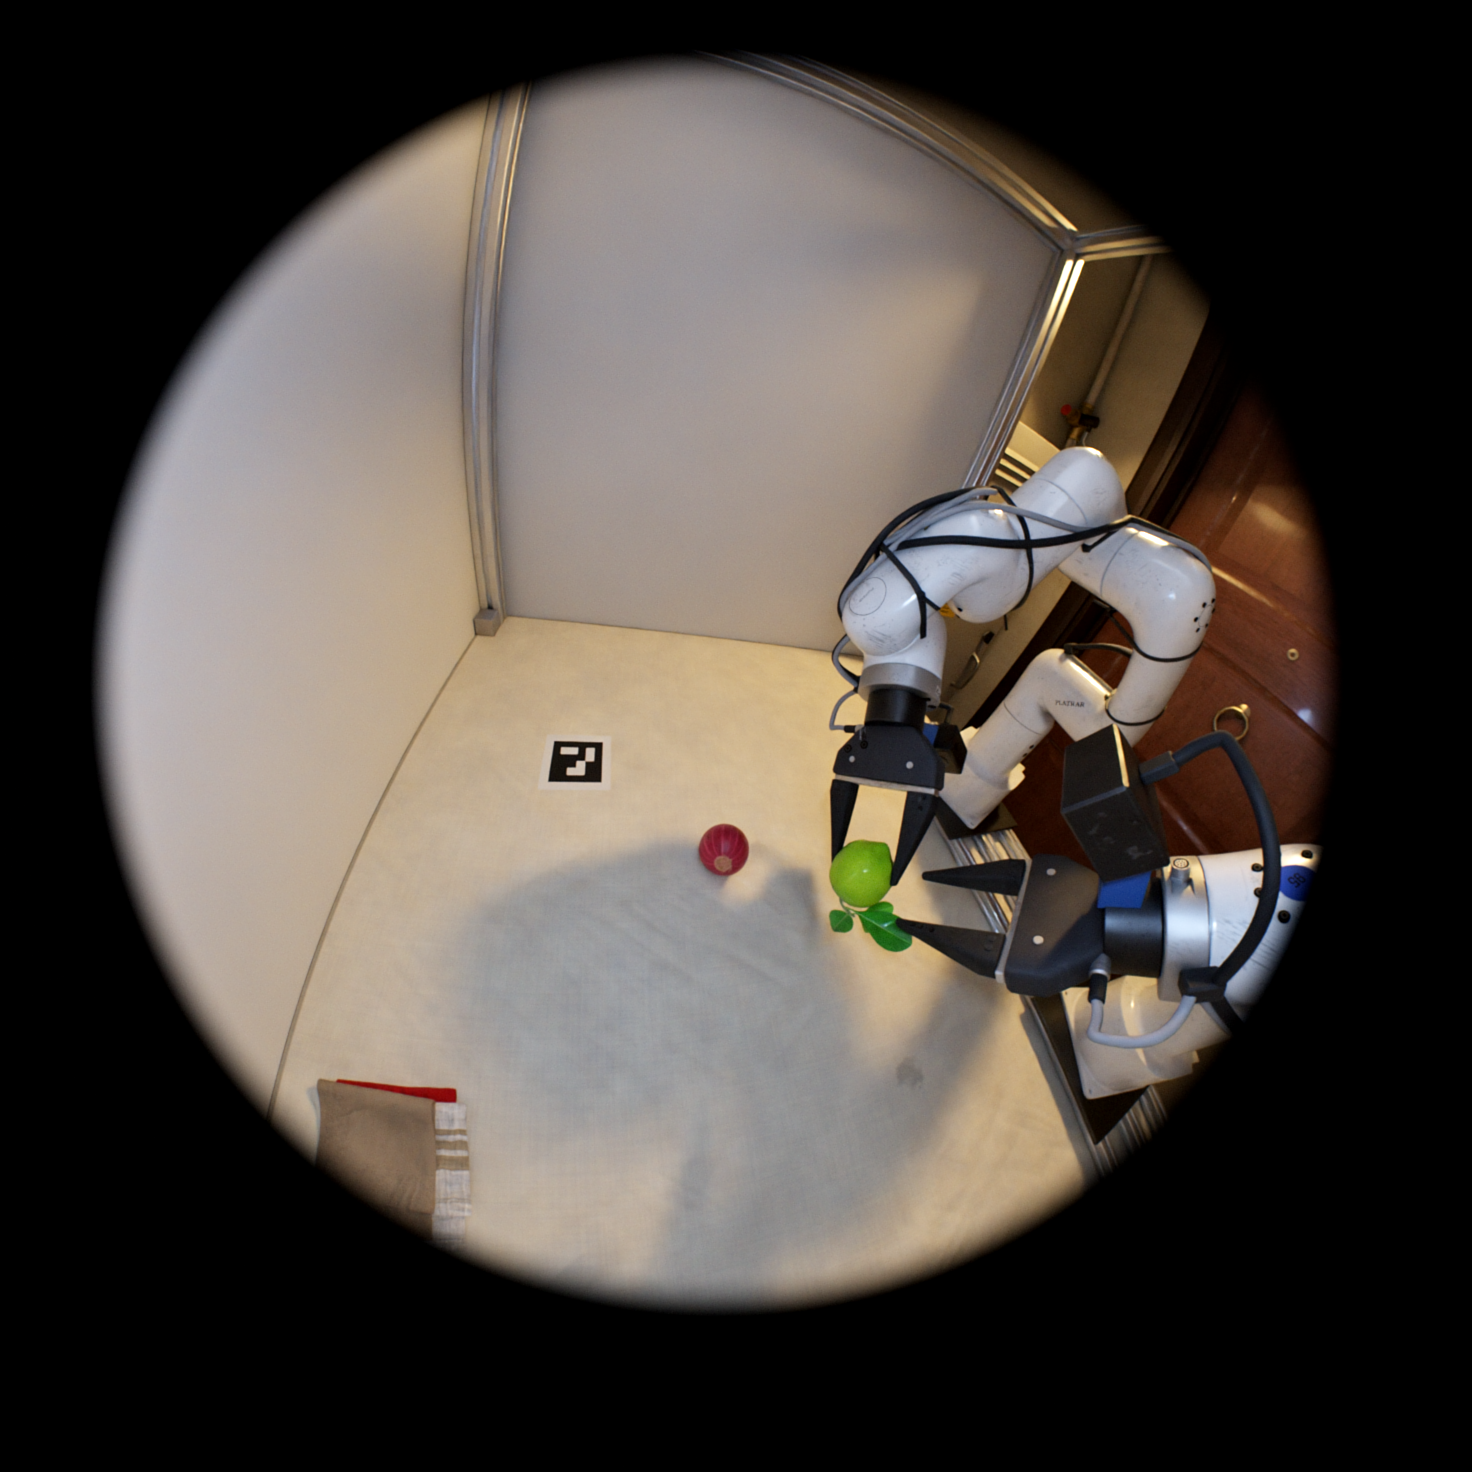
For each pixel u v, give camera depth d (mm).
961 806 517
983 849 496
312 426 196
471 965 269
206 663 144
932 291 422
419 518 391
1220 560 559
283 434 171
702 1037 273
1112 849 117
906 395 533
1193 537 617
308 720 245
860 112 240
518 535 604
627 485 584
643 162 286
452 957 269
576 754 488
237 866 160
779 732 618
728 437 556
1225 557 545
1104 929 132
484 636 632
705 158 291
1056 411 798
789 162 299
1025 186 273
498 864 350
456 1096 187
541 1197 150
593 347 442
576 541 631
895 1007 315
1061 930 151
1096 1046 236
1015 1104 233
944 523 266
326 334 174
